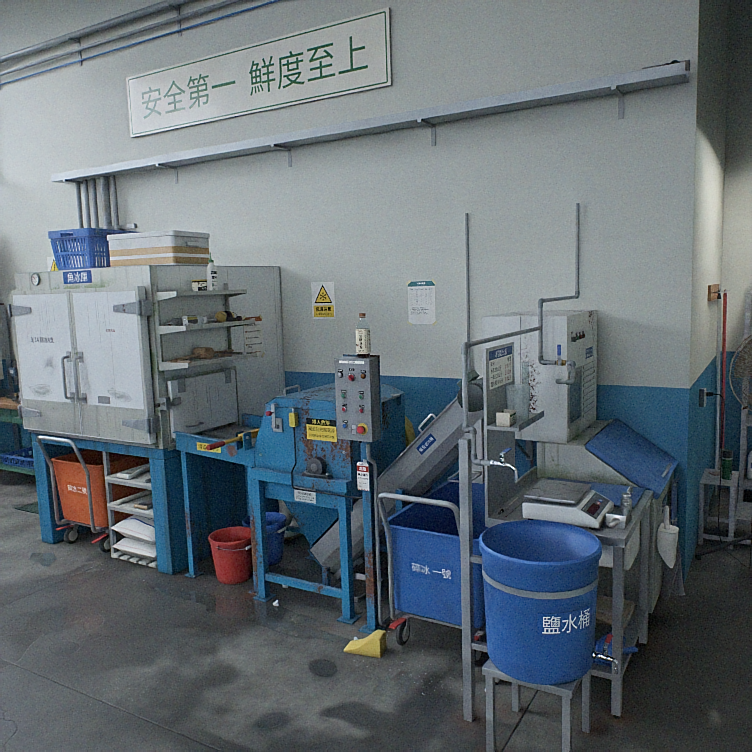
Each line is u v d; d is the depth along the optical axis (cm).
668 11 378.7
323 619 384.7
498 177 439.0
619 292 410.5
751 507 479.7
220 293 452.1
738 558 448.3
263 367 523.6
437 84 451.8
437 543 329.4
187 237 469.1
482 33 432.4
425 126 459.8
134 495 484.8
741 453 552.2
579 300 423.1
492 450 307.9
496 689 313.1
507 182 436.5
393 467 384.0
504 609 255.5
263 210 537.4
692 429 420.5
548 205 425.3
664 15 379.9
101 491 484.5
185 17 545.3
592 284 417.9
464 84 442.5
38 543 518.5
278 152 523.1
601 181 407.7
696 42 373.8
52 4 629.8
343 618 382.9
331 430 376.9
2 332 734.8
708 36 417.8
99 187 629.1
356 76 478.4
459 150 449.9
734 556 451.7
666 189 390.5
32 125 666.0
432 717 294.4
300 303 530.7
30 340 484.9
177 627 381.1
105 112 612.7
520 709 297.9
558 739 277.6
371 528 361.6
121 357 438.5
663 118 386.7
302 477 384.9
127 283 437.4
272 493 404.6
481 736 281.0
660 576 371.4
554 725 286.4
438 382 479.2
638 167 396.5
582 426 392.5
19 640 372.6
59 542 519.1
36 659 352.4
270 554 460.9
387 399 401.4
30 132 668.9
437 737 281.3
